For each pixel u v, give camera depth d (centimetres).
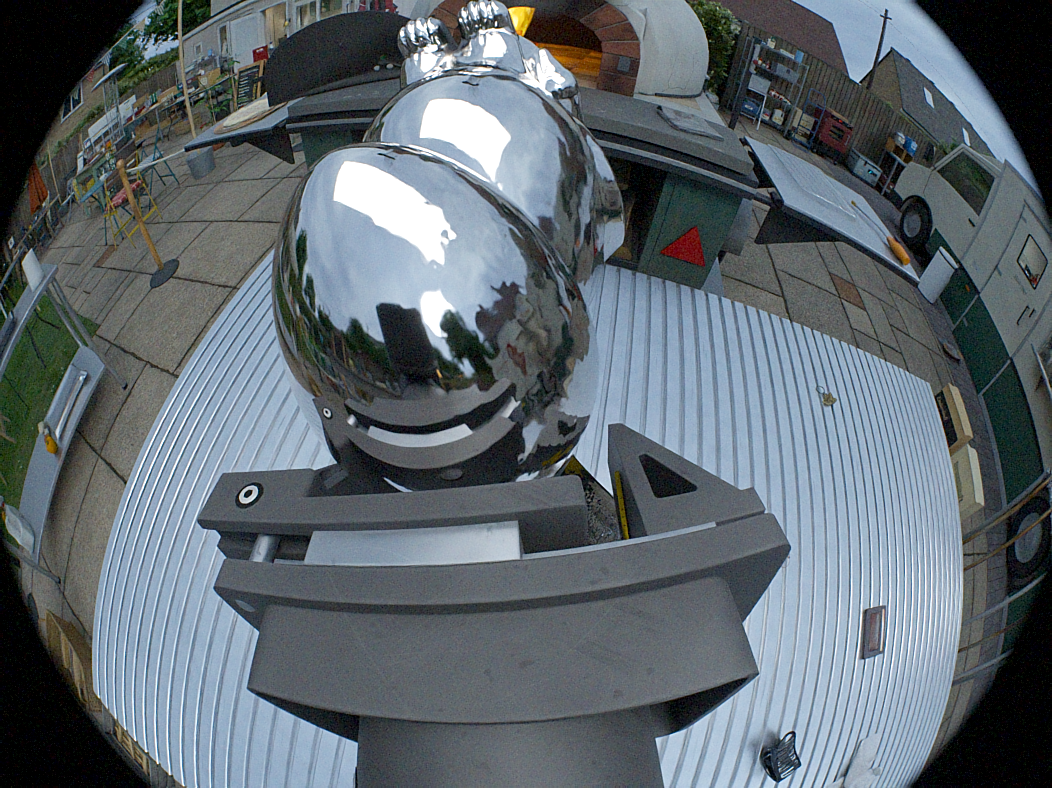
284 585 5.6
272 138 107.8
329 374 6.2
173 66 452.4
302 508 7.1
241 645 38.0
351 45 80.3
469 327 6.3
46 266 65.9
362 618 5.5
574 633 5.1
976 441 167.2
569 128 11.2
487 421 7.1
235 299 72.6
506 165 9.4
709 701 5.7
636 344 73.5
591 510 13.3
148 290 174.9
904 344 209.6
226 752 26.0
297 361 6.4
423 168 5.9
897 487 60.7
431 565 6.3
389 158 5.7
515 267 6.7
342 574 5.8
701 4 415.9
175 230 212.4
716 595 5.3
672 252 113.7
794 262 235.9
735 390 69.9
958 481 101.7
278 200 227.5
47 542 71.6
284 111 105.0
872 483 61.3
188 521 46.3
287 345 6.4
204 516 6.9
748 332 79.1
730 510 9.0
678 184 96.1
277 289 6.1
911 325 227.1
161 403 134.7
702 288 123.6
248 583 5.5
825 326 201.4
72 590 67.9
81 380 105.7
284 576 5.7
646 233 115.8
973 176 358.6
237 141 298.4
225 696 32.3
